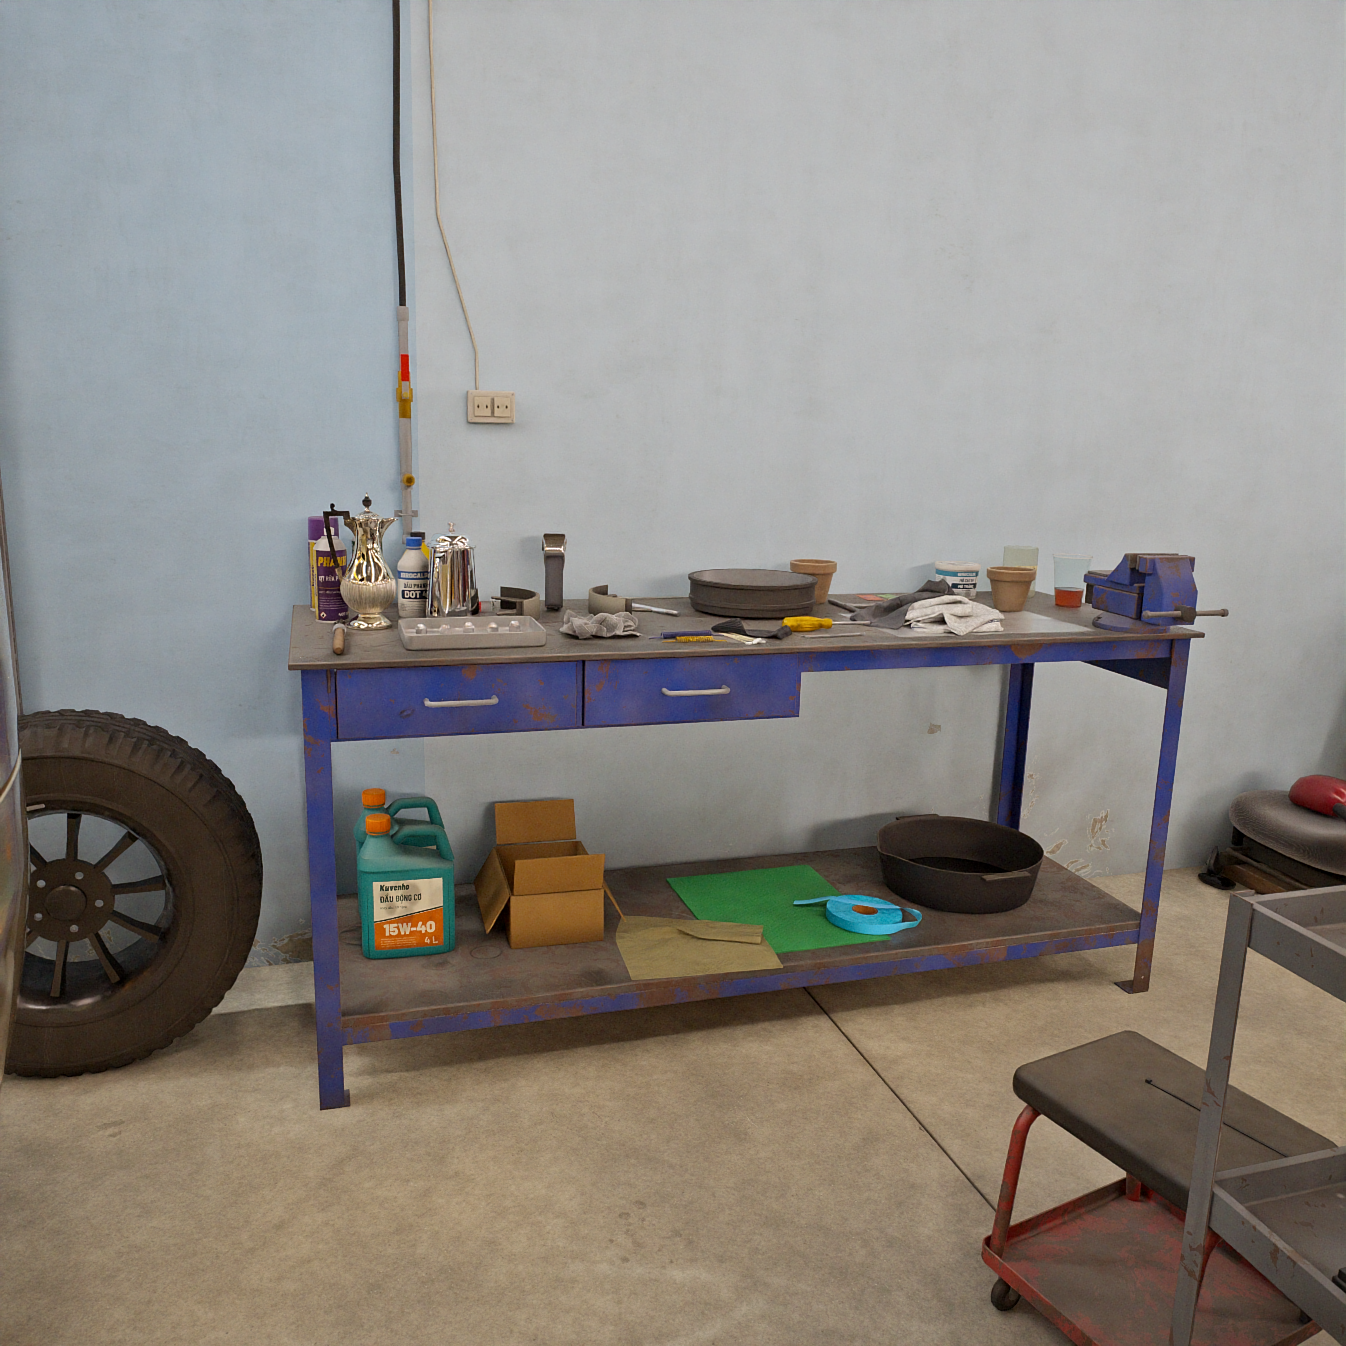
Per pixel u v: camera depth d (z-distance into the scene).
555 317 2.623
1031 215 2.920
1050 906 2.756
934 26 2.745
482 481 2.650
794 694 2.279
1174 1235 1.777
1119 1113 1.570
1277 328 3.212
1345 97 3.124
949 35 2.761
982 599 2.937
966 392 2.968
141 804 2.172
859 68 2.712
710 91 2.622
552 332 2.628
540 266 2.591
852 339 2.846
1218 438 3.228
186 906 2.243
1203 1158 1.249
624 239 2.633
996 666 3.165
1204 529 3.278
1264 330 3.200
